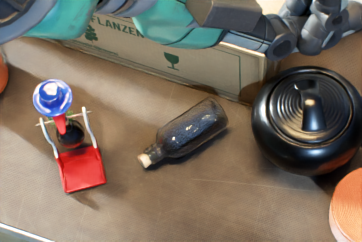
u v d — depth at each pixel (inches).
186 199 35.99
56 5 14.79
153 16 16.64
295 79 34.32
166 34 17.42
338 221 33.66
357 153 36.37
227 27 16.33
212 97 38.07
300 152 33.19
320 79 34.22
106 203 36.17
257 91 36.22
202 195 36.02
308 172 33.80
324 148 33.10
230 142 37.02
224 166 36.54
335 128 33.24
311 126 33.15
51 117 34.49
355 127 33.48
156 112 37.93
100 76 38.96
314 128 33.16
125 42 37.07
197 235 35.25
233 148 36.89
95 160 36.86
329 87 33.98
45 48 39.85
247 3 16.33
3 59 38.32
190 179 36.39
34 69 39.38
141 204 36.04
